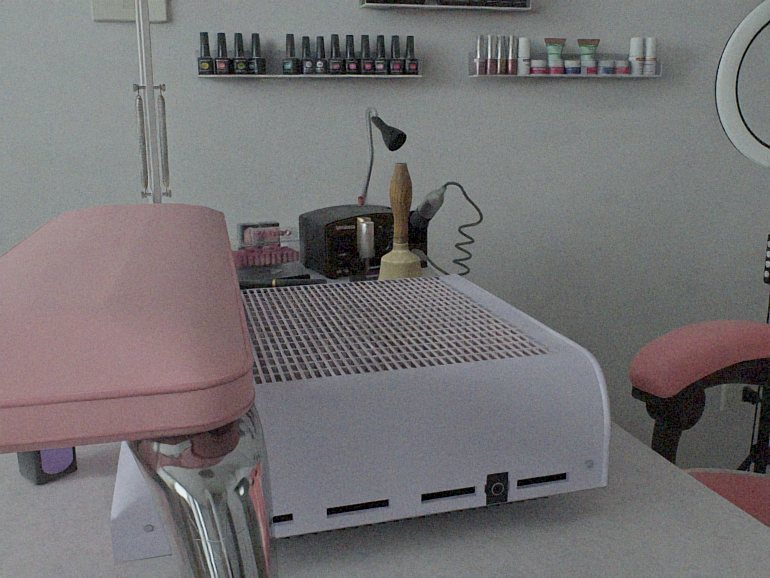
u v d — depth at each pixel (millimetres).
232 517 229
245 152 1323
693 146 1578
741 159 1619
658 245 1607
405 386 374
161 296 302
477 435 376
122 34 1226
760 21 1282
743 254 1675
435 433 370
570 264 1557
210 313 293
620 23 1470
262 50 1293
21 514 419
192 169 1304
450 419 373
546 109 1465
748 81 1580
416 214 979
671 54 1516
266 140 1328
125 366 239
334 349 421
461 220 1467
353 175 1386
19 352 242
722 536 390
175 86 1267
